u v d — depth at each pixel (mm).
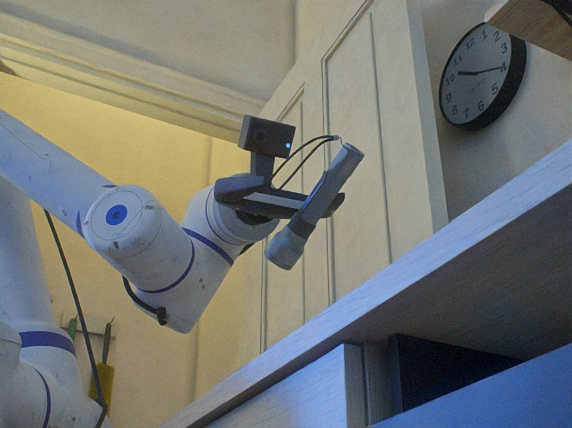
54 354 1024
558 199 382
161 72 2357
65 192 969
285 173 2068
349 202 1654
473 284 473
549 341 561
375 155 1590
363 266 1527
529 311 511
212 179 3291
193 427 791
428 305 503
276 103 2260
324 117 1892
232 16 2665
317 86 1978
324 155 1835
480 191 1542
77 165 1004
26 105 3072
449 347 565
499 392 384
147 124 3328
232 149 3134
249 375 671
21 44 2166
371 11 1797
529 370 369
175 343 2893
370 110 1662
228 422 717
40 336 1030
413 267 476
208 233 1021
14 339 877
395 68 1583
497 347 573
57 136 3074
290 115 2137
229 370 2560
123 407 2677
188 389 2829
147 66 2337
